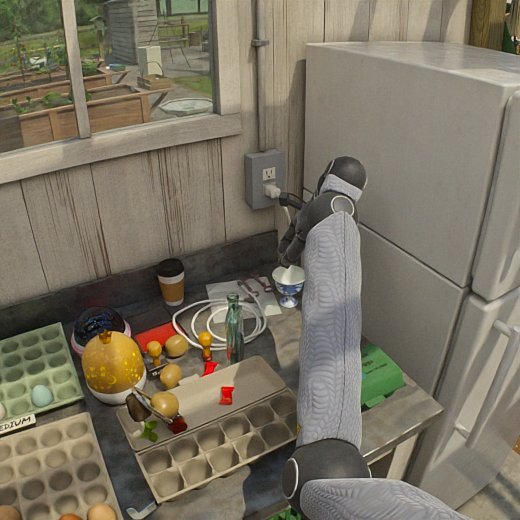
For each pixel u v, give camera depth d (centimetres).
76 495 64.3
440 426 93.8
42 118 380.5
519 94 59.3
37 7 3915.5
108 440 77.0
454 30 123.4
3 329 97.9
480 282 75.7
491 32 121.6
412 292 92.8
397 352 102.1
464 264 78.2
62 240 97.8
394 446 77.7
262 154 109.4
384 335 105.1
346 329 65.1
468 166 71.8
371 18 108.7
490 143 66.5
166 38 1589.6
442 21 119.8
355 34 108.8
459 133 71.5
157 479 67.7
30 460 70.4
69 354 92.1
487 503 145.7
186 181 106.3
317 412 60.0
